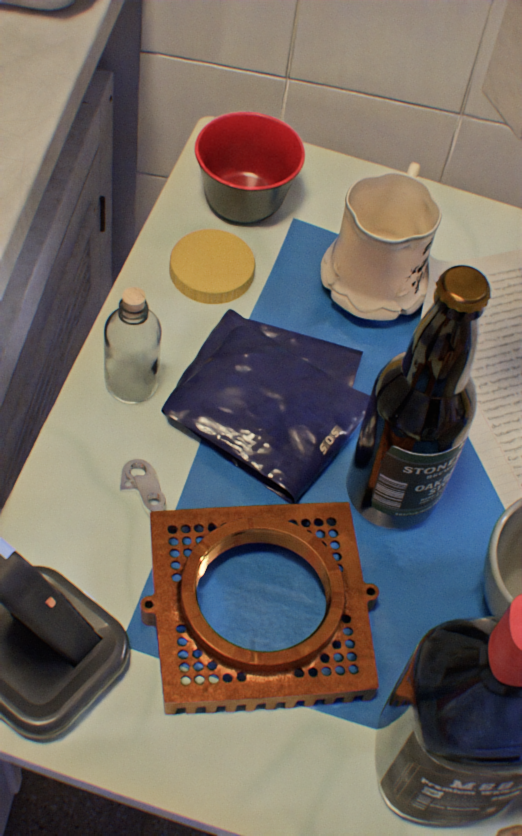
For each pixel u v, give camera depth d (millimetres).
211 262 965
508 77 633
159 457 882
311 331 955
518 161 1098
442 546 865
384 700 799
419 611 836
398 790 721
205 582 832
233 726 780
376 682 781
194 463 881
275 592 834
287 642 815
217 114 1118
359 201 936
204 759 766
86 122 1040
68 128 857
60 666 764
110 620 783
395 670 811
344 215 913
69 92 840
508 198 1138
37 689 755
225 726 780
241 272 962
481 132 1079
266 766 768
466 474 899
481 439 916
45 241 965
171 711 774
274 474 860
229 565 841
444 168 1124
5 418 953
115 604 818
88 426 890
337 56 1040
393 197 942
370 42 1021
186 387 890
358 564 826
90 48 869
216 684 770
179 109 1121
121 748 765
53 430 885
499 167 1109
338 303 951
